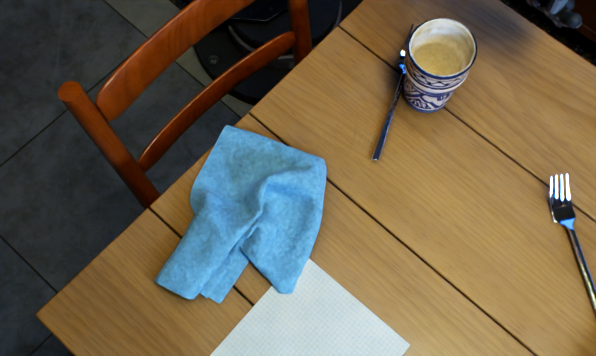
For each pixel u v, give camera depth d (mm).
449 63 889
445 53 881
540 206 871
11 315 1581
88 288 835
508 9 971
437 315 824
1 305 1589
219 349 809
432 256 848
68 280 1609
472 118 913
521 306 828
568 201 867
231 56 1761
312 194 845
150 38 869
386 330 817
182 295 812
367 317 822
